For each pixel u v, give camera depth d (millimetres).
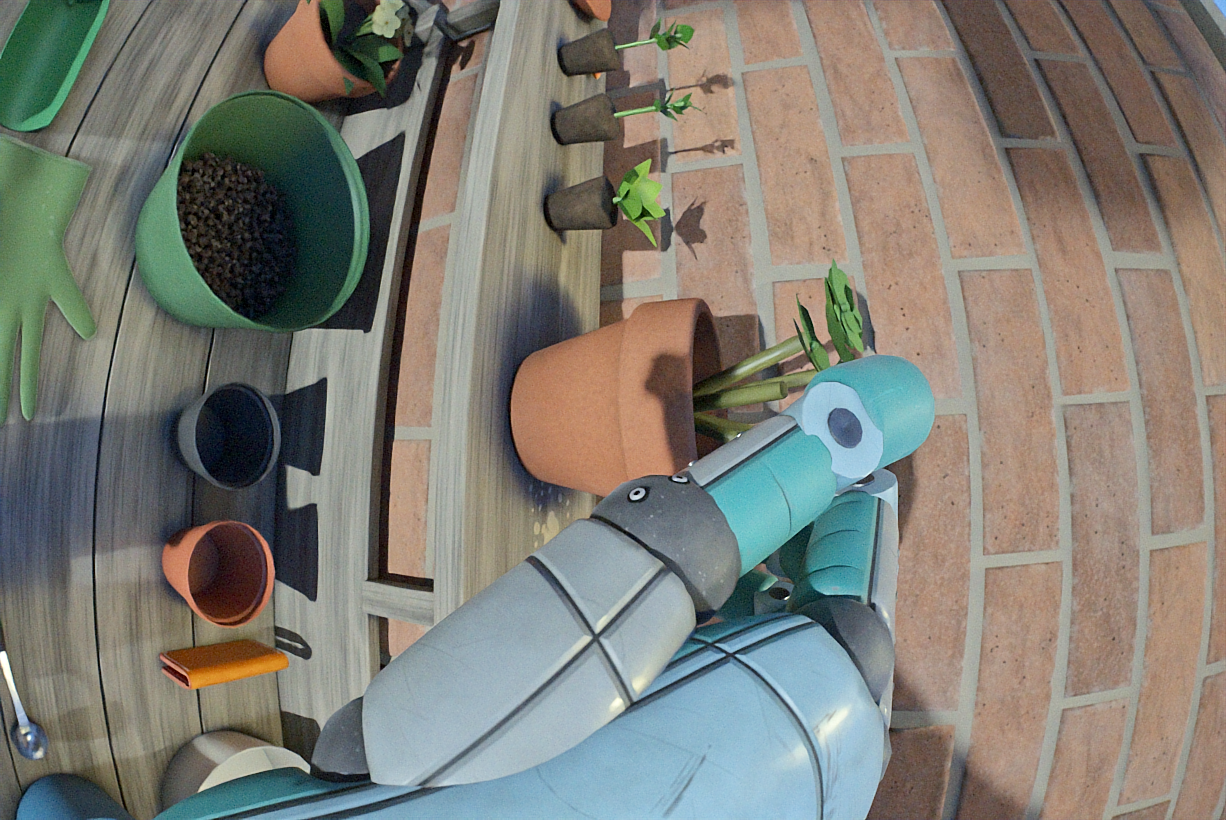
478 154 290
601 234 464
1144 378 282
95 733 264
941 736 296
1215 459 246
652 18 496
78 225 296
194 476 422
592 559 72
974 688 297
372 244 525
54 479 281
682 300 277
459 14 561
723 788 51
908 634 323
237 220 453
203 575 411
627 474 256
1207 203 266
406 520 482
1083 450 296
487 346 277
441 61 570
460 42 601
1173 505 258
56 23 219
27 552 247
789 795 54
